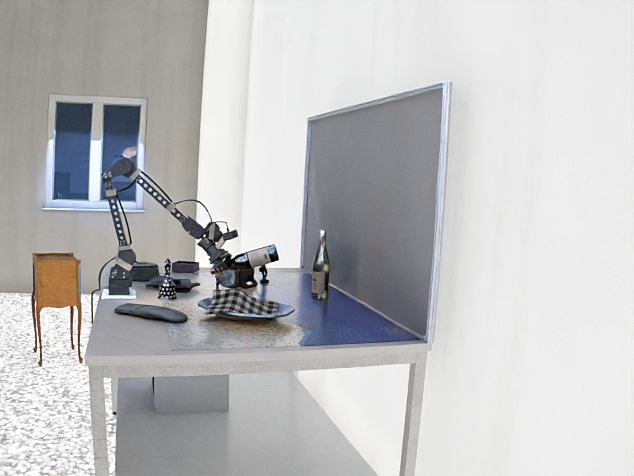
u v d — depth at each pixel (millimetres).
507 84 1694
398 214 2219
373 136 2459
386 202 2325
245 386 3112
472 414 1839
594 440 1189
